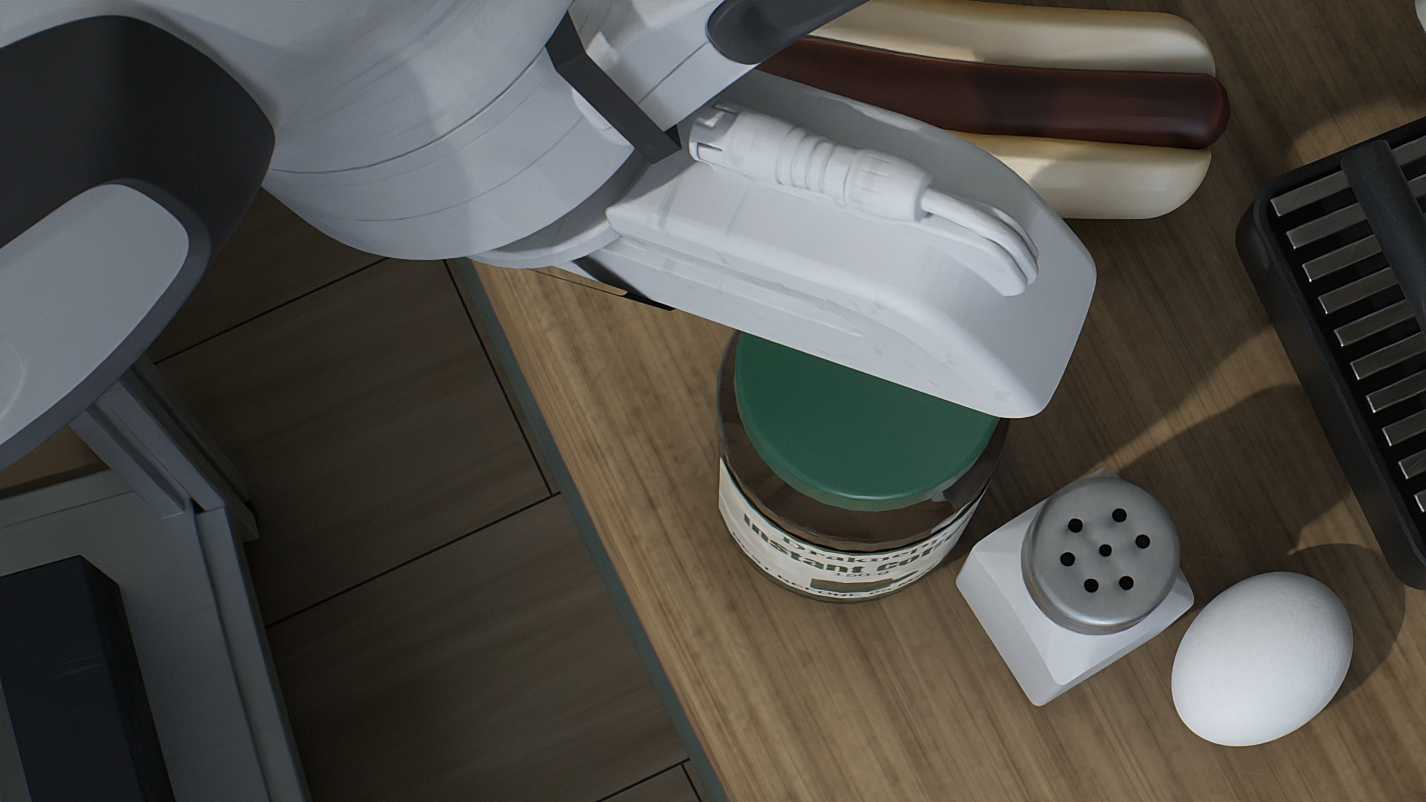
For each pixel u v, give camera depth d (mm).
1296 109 878
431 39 418
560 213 476
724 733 797
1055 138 825
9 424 392
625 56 451
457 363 1694
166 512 1480
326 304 1686
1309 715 799
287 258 1688
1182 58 830
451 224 463
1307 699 793
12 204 355
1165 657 826
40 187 357
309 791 1509
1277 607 794
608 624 1671
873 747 802
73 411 398
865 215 498
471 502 1673
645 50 455
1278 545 841
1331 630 797
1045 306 536
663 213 506
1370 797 827
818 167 487
